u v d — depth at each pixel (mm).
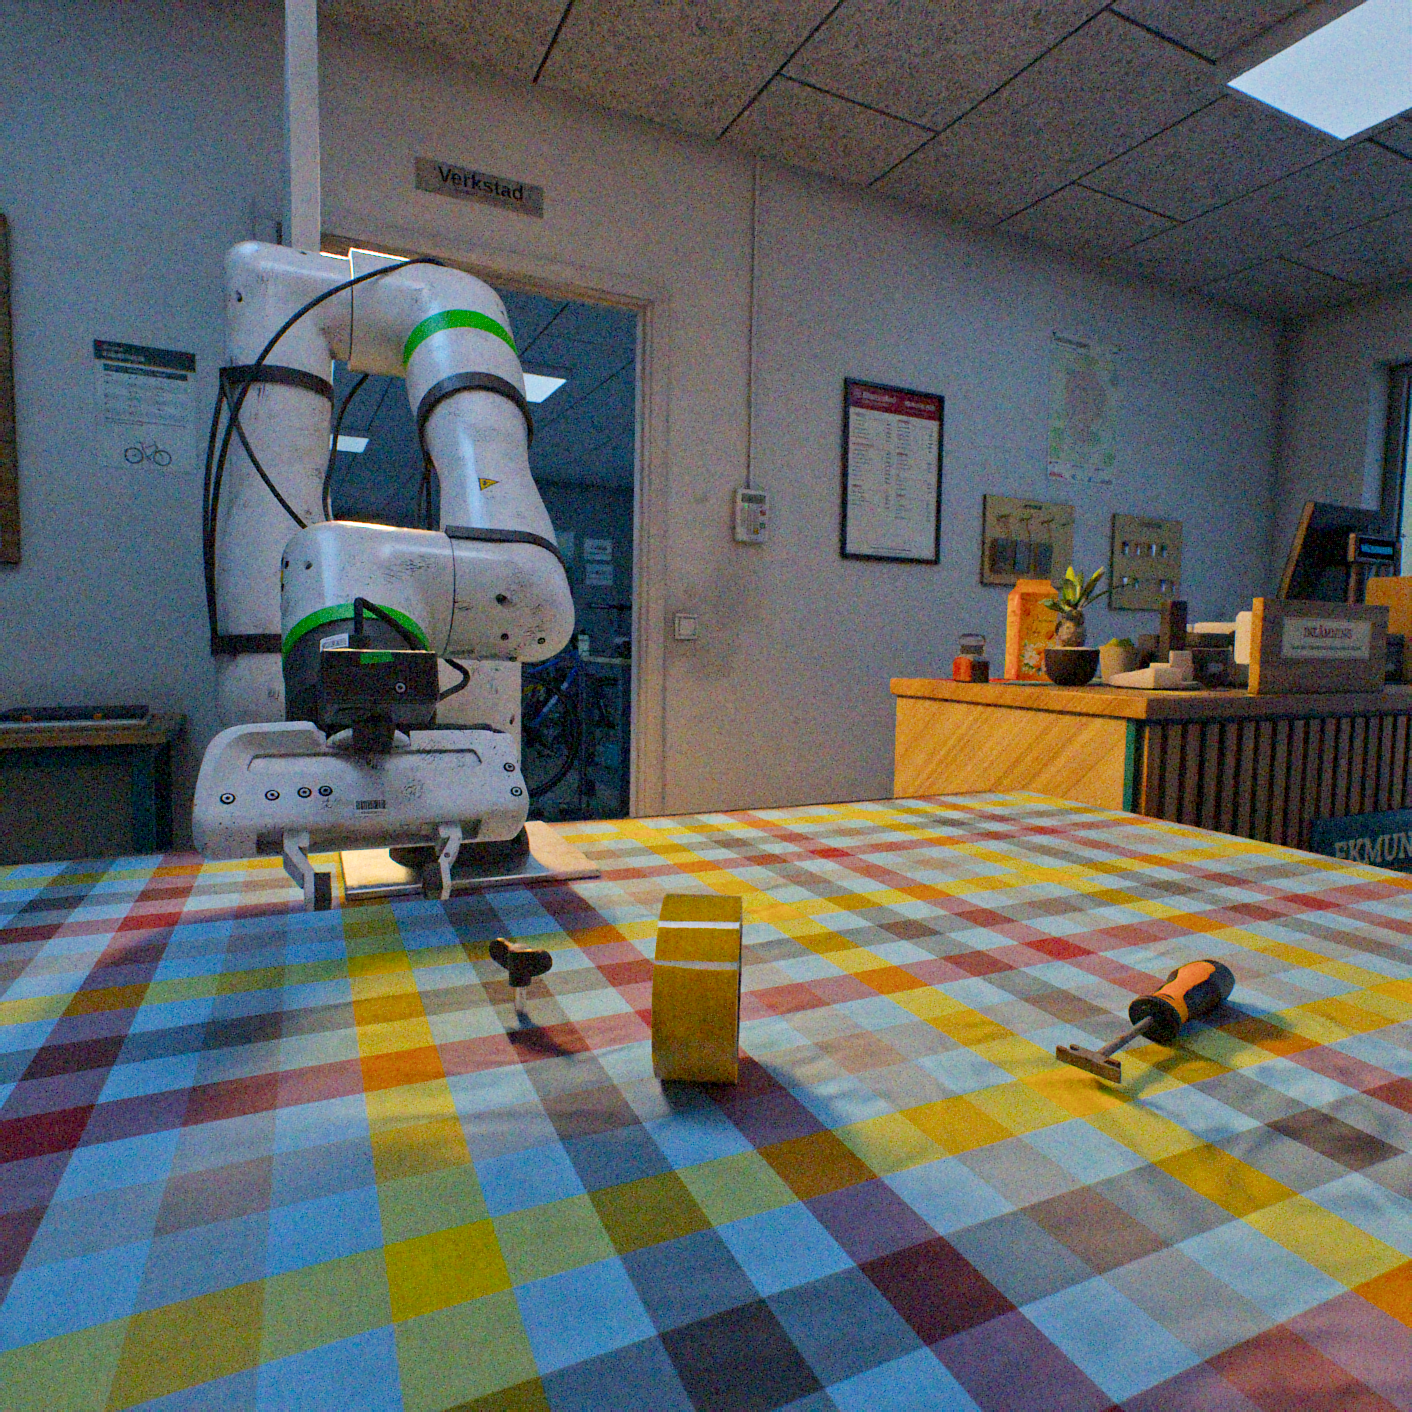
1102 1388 298
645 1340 314
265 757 541
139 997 598
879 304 3087
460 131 2411
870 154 2824
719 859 1011
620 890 879
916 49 2321
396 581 648
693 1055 461
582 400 5857
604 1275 345
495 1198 391
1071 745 1538
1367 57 2244
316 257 891
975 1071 517
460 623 687
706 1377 299
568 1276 344
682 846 1071
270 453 860
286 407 866
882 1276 348
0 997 595
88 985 617
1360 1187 413
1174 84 2451
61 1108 459
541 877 900
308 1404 286
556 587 725
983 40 2283
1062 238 3379
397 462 8071
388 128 2328
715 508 2845
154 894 831
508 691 949
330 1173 407
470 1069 508
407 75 2341
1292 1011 611
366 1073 501
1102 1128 457
